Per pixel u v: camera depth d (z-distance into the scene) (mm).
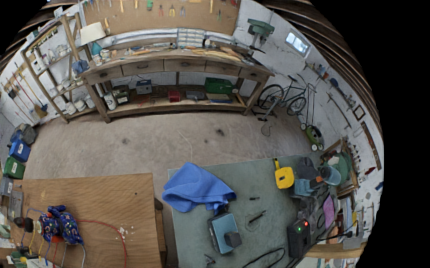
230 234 252
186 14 720
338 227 772
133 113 1544
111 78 964
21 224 92
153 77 1601
